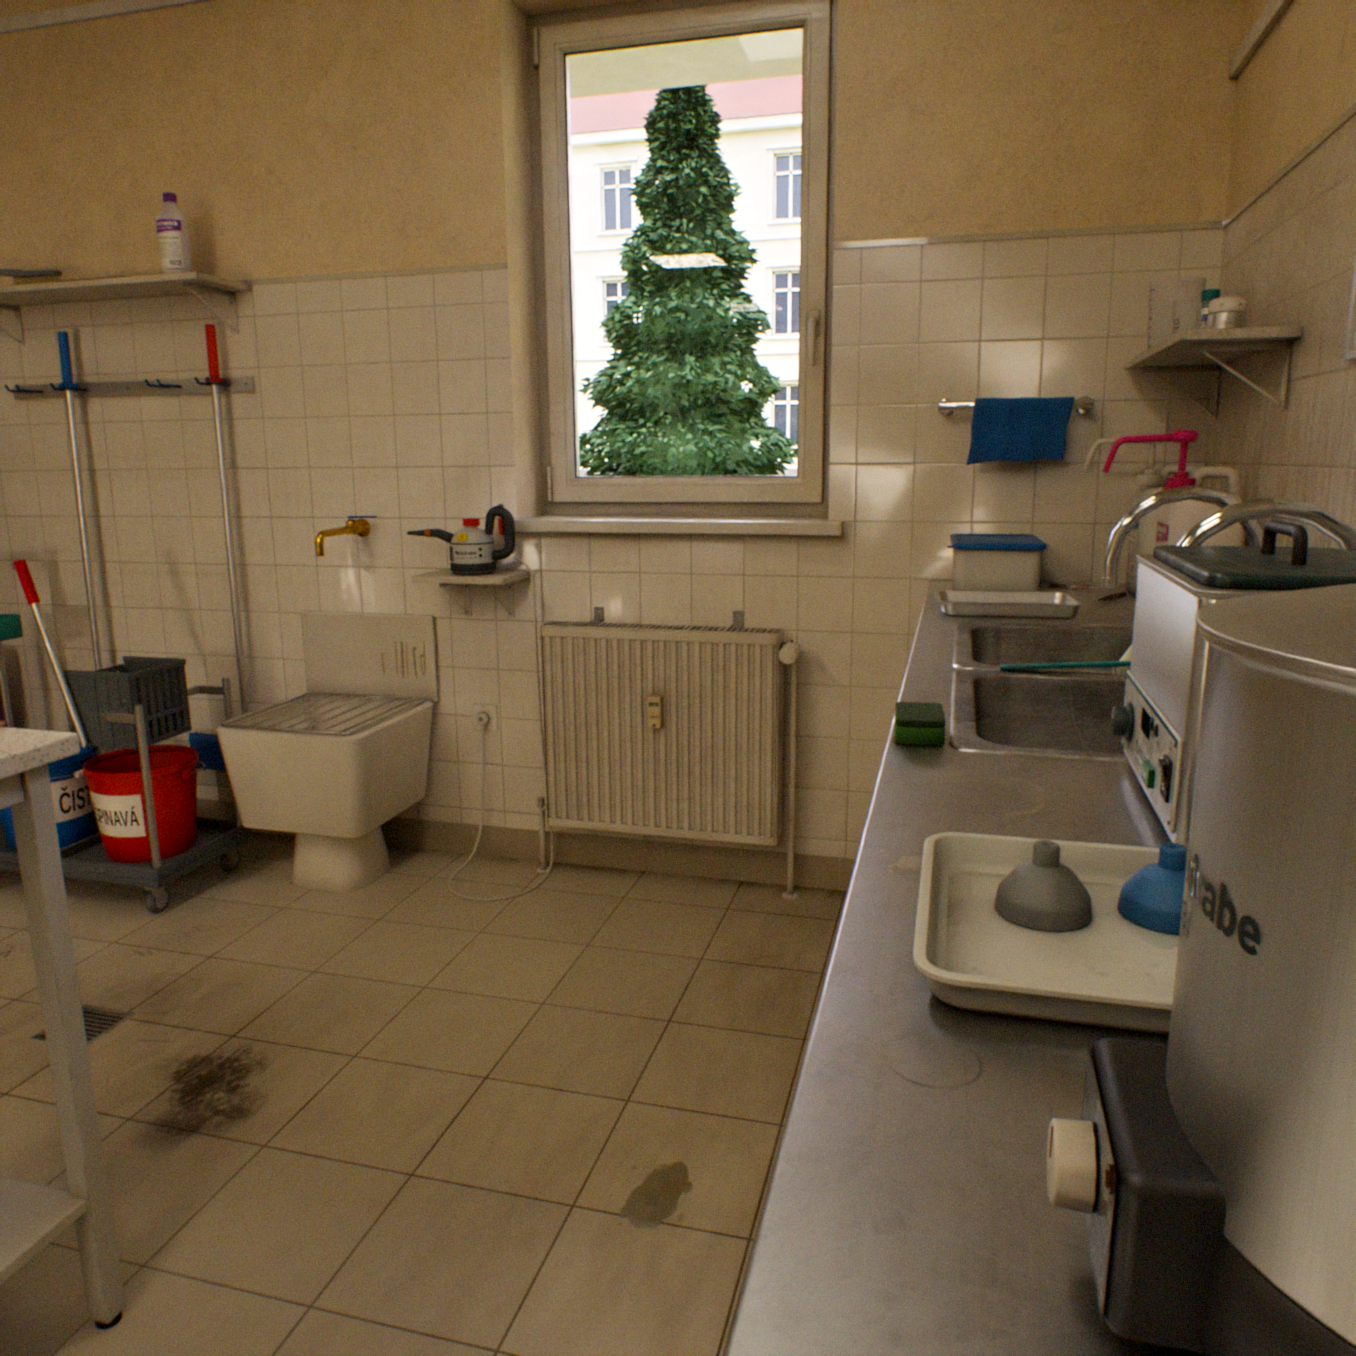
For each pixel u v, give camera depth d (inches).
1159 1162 14.03
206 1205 67.95
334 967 100.08
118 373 128.52
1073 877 28.29
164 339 125.84
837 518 108.85
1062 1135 15.93
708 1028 88.89
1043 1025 23.42
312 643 127.78
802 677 113.23
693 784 114.04
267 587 128.92
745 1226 65.84
